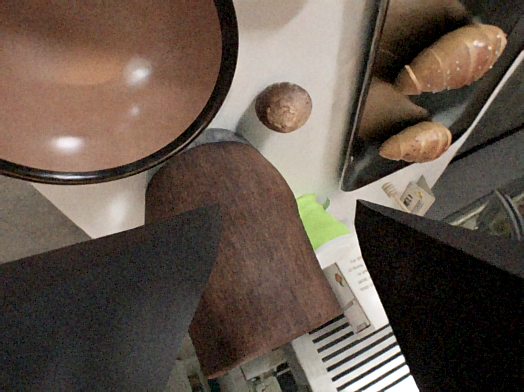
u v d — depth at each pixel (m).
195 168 0.220
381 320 0.458
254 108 0.267
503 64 0.360
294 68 0.250
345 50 0.256
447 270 0.050
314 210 0.417
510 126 3.482
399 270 0.069
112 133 0.179
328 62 0.260
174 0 0.139
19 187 1.284
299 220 0.231
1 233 1.442
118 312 0.051
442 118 0.425
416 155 0.376
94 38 0.148
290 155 0.345
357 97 0.313
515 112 3.181
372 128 0.365
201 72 0.164
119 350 0.051
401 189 0.595
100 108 0.173
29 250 1.628
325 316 0.178
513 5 0.293
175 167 0.229
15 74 0.140
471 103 0.420
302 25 0.220
